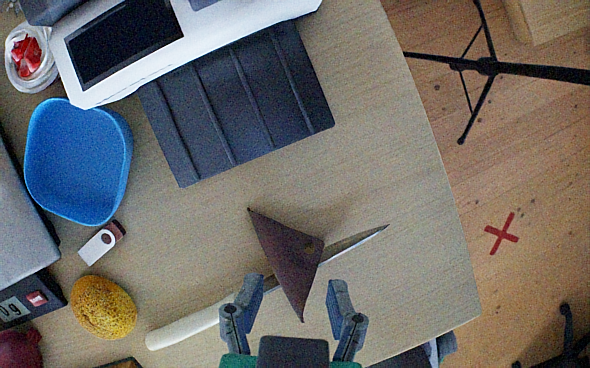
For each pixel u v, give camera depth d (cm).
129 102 31.8
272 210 34.7
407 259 36.5
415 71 117.4
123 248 35.5
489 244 134.5
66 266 36.0
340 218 35.1
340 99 32.3
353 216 35.1
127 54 20.8
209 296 37.0
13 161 31.0
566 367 141.5
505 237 134.0
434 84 118.5
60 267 36.1
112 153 32.4
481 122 122.1
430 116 121.3
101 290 34.2
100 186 33.1
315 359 16.0
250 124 28.1
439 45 115.1
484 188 128.4
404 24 113.3
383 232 35.6
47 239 31.0
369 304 37.7
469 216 131.1
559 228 134.3
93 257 34.5
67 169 32.6
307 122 28.0
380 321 38.4
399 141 33.4
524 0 98.5
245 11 20.5
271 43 26.6
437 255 36.5
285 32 26.4
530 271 139.1
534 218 132.5
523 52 115.6
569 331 139.5
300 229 35.3
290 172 33.9
